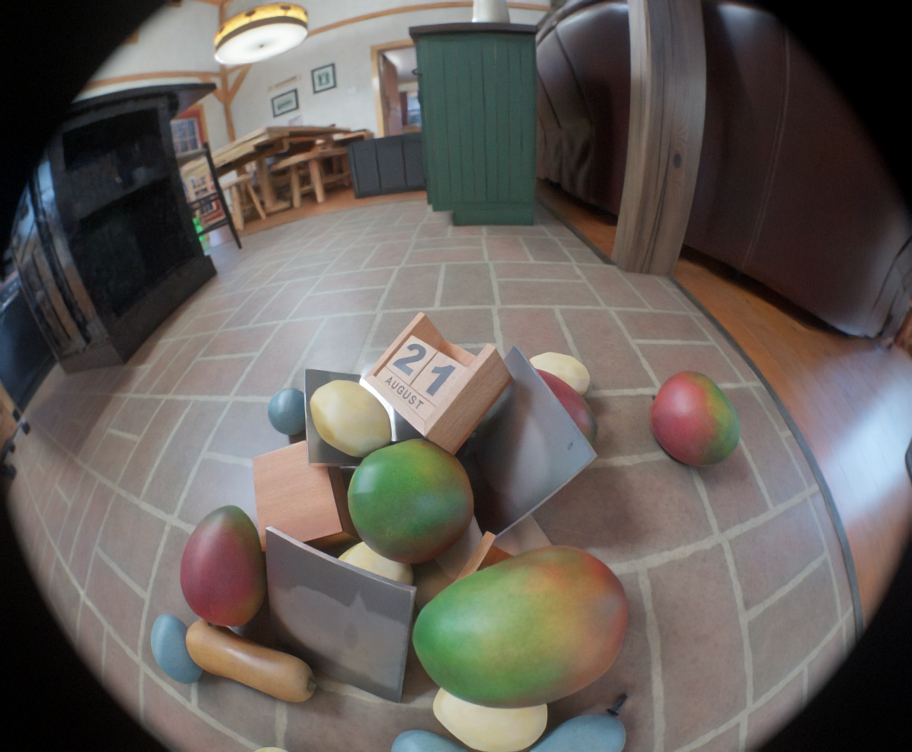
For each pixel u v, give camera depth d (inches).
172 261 32.90
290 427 12.13
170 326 25.45
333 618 6.09
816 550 5.43
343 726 4.29
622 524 9.70
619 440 12.63
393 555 6.55
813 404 12.08
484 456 10.57
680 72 11.21
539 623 3.83
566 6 16.05
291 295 25.86
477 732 3.62
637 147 18.60
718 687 3.47
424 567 8.95
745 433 11.74
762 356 16.49
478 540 9.66
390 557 6.63
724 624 5.43
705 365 16.04
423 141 30.75
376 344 18.81
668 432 10.63
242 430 13.77
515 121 27.87
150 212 24.82
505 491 9.32
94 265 16.25
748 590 6.02
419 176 66.87
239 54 38.57
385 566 7.51
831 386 12.96
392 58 131.23
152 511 9.17
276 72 86.20
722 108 13.61
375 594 6.06
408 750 3.19
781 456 10.07
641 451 12.04
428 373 9.51
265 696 4.46
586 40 18.99
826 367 14.84
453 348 11.79
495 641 3.72
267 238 49.88
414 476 7.23
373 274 27.37
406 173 66.13
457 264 27.82
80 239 10.19
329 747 3.44
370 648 5.76
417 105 223.83
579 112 34.65
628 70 18.68
